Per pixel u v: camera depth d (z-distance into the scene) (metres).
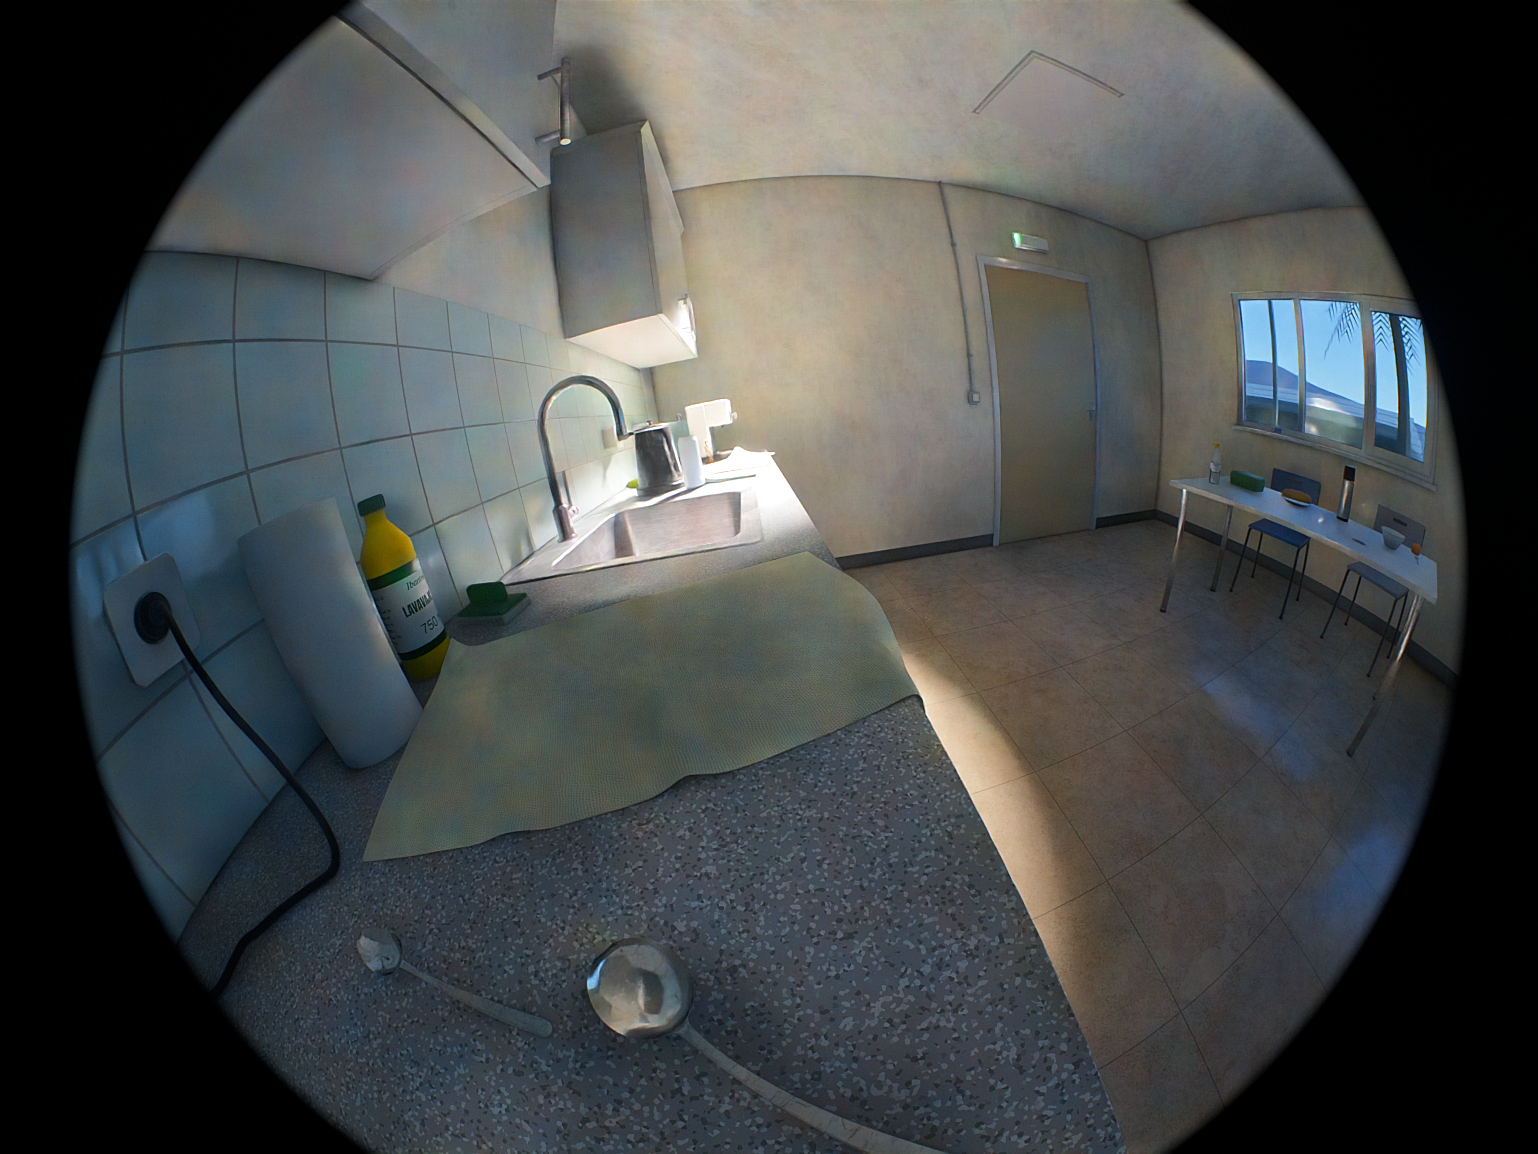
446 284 0.495
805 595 0.447
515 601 0.513
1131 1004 0.308
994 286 2.115
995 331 2.238
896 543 2.765
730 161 1.586
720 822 0.199
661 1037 0.090
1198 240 1.302
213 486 0.134
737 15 0.531
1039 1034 0.064
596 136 0.779
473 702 0.320
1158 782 0.810
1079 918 0.575
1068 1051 0.051
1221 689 0.985
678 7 0.456
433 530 0.510
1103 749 1.021
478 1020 0.078
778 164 1.668
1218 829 0.553
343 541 0.231
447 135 0.157
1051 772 1.022
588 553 0.887
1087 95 0.603
